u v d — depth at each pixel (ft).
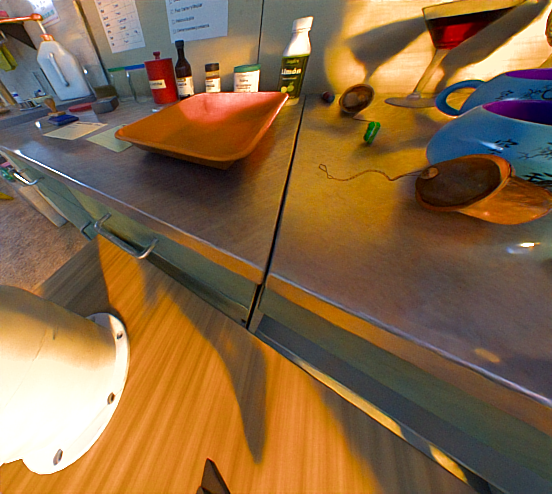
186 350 0.737
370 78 1.309
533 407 0.231
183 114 1.248
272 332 1.237
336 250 0.405
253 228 0.481
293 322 0.612
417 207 0.473
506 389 0.237
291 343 1.181
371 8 1.125
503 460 0.794
